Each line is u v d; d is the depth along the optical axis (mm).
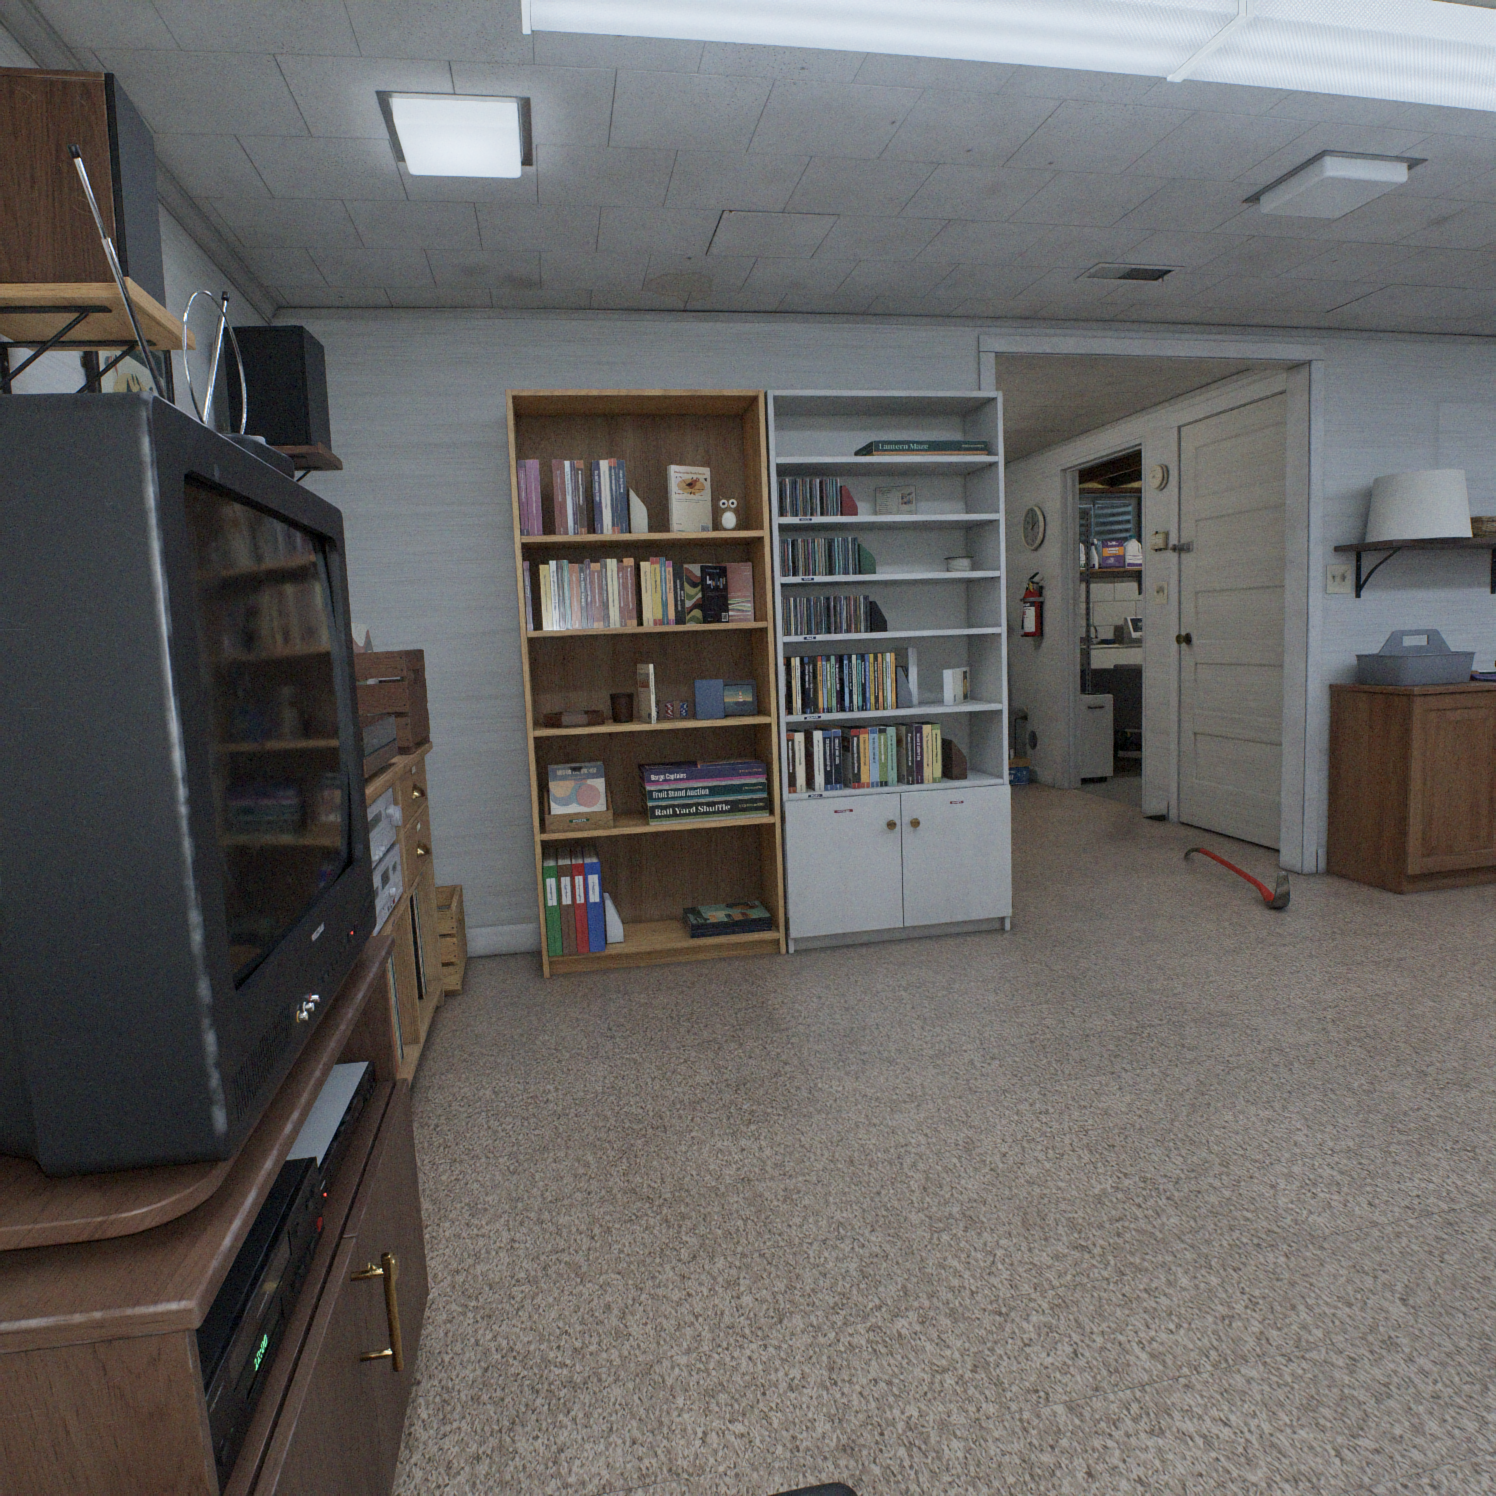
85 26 1664
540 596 3370
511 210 2517
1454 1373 1365
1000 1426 1326
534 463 3078
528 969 3318
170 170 2198
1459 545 3810
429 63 1849
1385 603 4034
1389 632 4051
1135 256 3011
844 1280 1652
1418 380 3959
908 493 3478
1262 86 2037
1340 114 2159
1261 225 2788
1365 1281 1574
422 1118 2288
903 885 3405
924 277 3138
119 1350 651
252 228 2534
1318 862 4085
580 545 3254
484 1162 2081
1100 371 4413
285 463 1078
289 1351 904
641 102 2028
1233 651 4708
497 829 3450
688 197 2491
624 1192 1948
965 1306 1572
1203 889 3930
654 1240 1786
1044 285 3251
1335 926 3387
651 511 3411
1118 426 5529
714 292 3204
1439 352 3965
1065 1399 1367
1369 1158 1935
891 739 3384
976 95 2050
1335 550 3950
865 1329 1531
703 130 2155
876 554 3577
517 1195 1950
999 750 3473
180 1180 736
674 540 3224
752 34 1691
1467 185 2537
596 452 3356
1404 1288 1550
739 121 2122
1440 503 3640
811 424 3484
